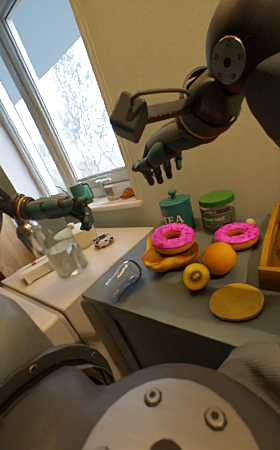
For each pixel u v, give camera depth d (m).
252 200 0.589
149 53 0.535
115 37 0.560
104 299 0.439
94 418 0.069
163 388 0.074
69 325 0.513
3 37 0.975
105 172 1.095
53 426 0.065
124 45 0.558
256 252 0.427
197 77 0.194
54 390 0.078
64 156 1.204
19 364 0.085
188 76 0.188
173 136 0.233
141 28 0.517
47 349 0.099
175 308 0.355
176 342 0.374
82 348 0.114
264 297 0.319
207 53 0.146
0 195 0.430
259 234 0.453
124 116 0.141
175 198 0.598
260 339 0.262
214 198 0.524
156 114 0.158
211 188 0.637
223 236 0.462
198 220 0.674
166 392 0.072
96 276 0.581
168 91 0.144
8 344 0.084
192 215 0.607
